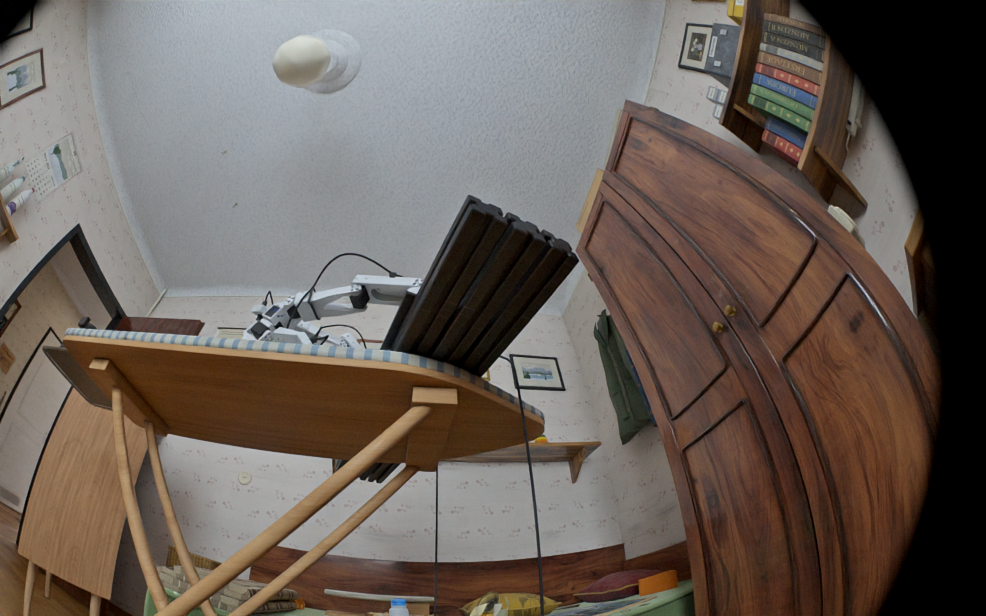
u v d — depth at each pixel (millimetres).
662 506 1156
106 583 530
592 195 1329
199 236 2026
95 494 647
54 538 444
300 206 1917
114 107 1040
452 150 1630
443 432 493
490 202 1885
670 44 727
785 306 370
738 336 528
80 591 700
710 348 624
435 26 1038
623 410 1453
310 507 338
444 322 397
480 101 1380
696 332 679
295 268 2315
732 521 454
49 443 555
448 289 366
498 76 1249
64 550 457
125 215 1693
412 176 1772
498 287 355
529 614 924
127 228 1762
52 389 2041
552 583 1242
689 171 616
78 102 756
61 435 606
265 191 1808
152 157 1449
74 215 1166
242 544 1299
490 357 445
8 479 1190
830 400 244
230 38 955
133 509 325
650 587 796
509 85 1284
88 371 463
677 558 914
